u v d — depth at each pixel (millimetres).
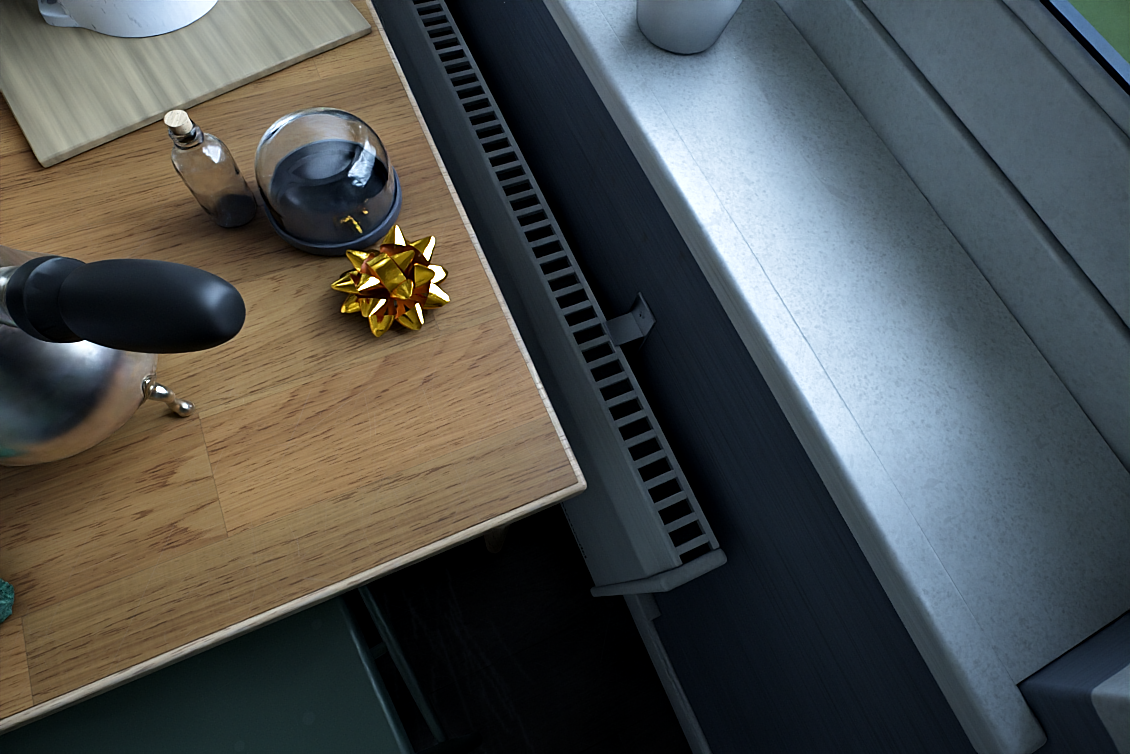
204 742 580
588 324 616
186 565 381
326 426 424
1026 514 345
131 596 371
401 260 447
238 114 518
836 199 419
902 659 398
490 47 762
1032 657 315
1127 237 327
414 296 464
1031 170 361
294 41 543
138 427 410
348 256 445
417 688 857
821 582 461
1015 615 322
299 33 548
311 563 389
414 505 410
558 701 1028
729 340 468
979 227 401
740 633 655
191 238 468
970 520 340
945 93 395
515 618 1072
